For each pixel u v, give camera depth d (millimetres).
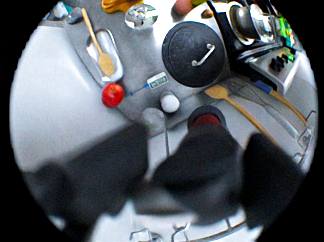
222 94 229
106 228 61
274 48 200
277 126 126
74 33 133
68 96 152
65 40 131
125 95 328
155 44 246
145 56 265
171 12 180
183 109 346
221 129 52
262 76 189
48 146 68
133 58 260
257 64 191
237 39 244
